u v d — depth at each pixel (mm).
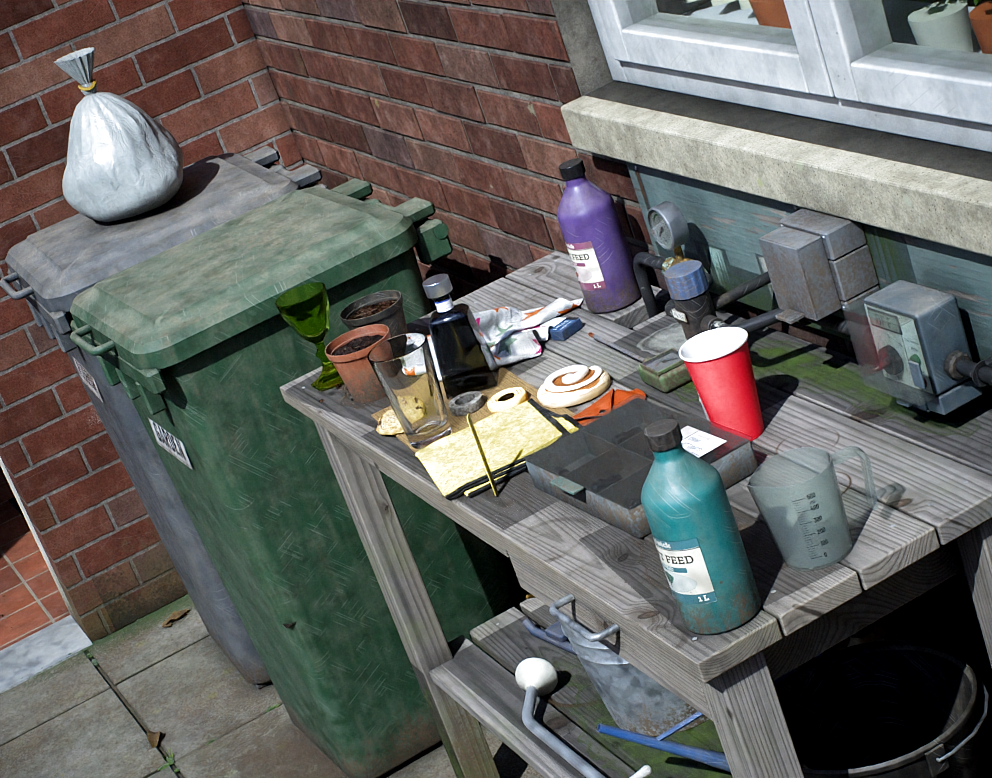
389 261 3627
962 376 2473
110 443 4756
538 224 3667
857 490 2480
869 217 2565
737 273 3009
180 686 4510
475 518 2753
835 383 2755
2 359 4609
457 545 3833
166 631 4773
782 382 2813
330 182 4676
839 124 2733
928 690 2710
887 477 2479
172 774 4180
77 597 4805
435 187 4064
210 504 3733
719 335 2701
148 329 3520
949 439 2513
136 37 4575
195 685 4491
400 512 3761
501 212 3803
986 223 2343
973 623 2899
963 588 2877
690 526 2229
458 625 3877
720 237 3005
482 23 3483
